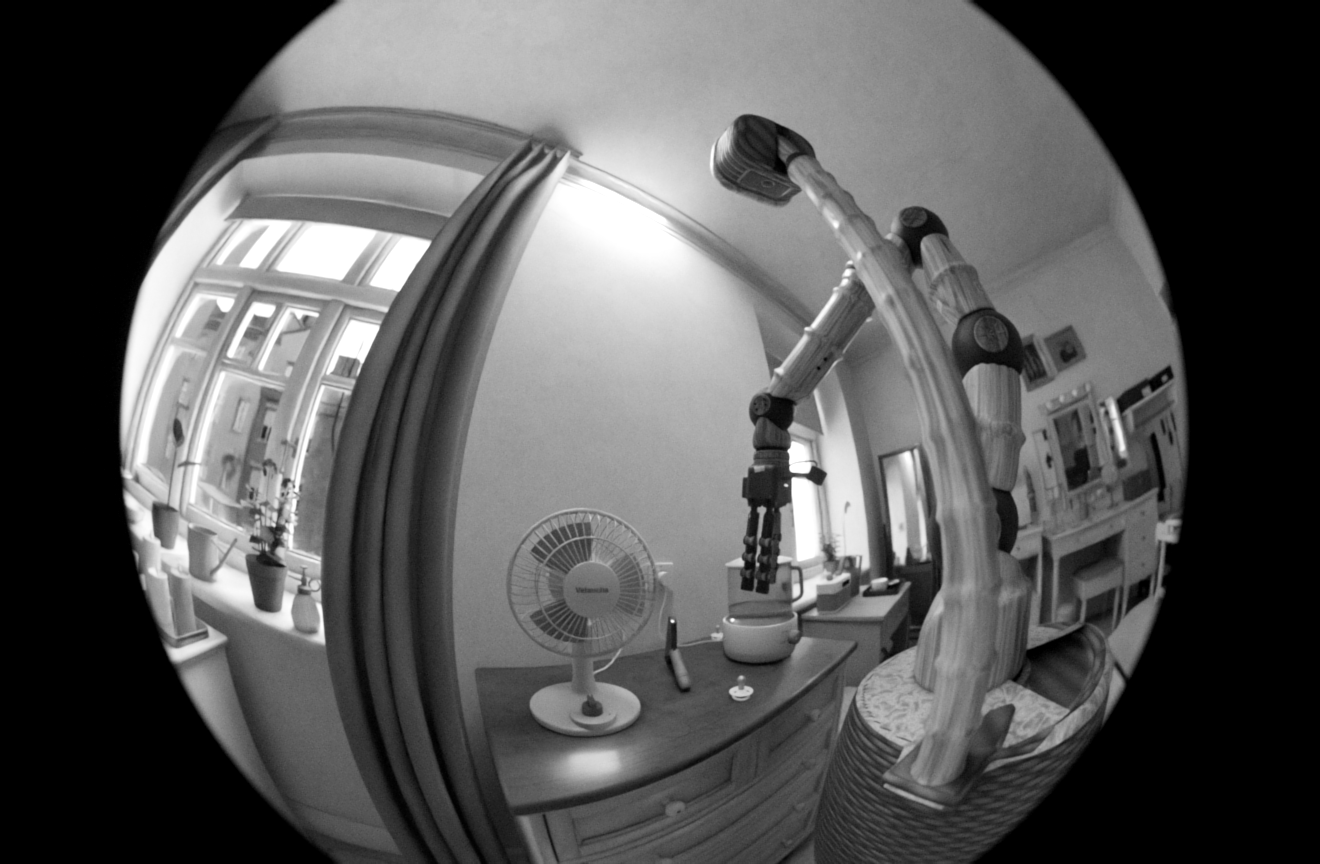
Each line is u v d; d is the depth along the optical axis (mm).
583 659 381
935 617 196
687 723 322
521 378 732
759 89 667
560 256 923
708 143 965
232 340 306
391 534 336
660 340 1068
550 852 98
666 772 212
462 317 600
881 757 115
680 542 860
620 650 614
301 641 218
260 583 208
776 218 1335
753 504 447
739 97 722
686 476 947
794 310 1981
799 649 569
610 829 156
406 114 518
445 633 345
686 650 666
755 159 325
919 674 185
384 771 144
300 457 523
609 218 1146
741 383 1280
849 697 647
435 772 190
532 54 479
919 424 1889
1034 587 675
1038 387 965
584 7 304
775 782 302
